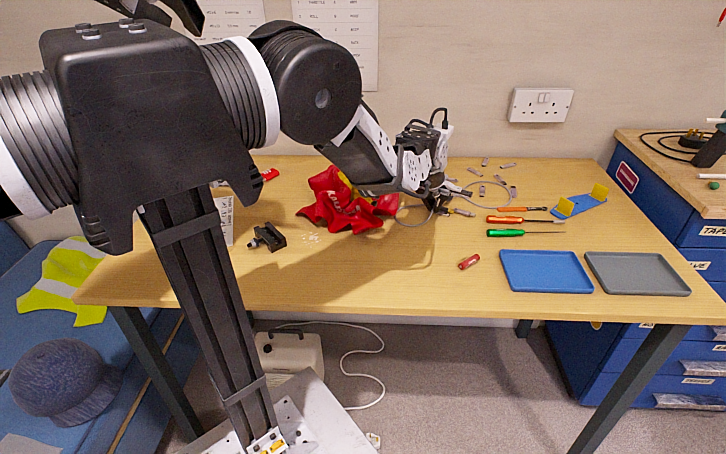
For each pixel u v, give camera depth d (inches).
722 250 33.83
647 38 37.27
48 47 10.50
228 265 16.71
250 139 14.02
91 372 36.58
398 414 51.86
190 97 11.62
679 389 46.63
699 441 48.54
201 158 12.72
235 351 19.53
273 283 29.60
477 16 36.92
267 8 37.48
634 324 40.14
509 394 53.85
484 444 48.66
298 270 30.70
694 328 40.02
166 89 11.12
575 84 40.17
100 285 29.72
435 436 49.53
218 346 19.13
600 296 28.03
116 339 41.58
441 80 40.66
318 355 49.55
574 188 39.73
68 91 9.78
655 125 42.30
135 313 32.73
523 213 36.37
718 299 27.63
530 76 39.94
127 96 10.61
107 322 43.44
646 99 40.69
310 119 15.07
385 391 54.49
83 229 12.03
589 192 39.08
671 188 34.87
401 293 28.57
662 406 46.65
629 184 40.13
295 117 14.64
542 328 62.66
